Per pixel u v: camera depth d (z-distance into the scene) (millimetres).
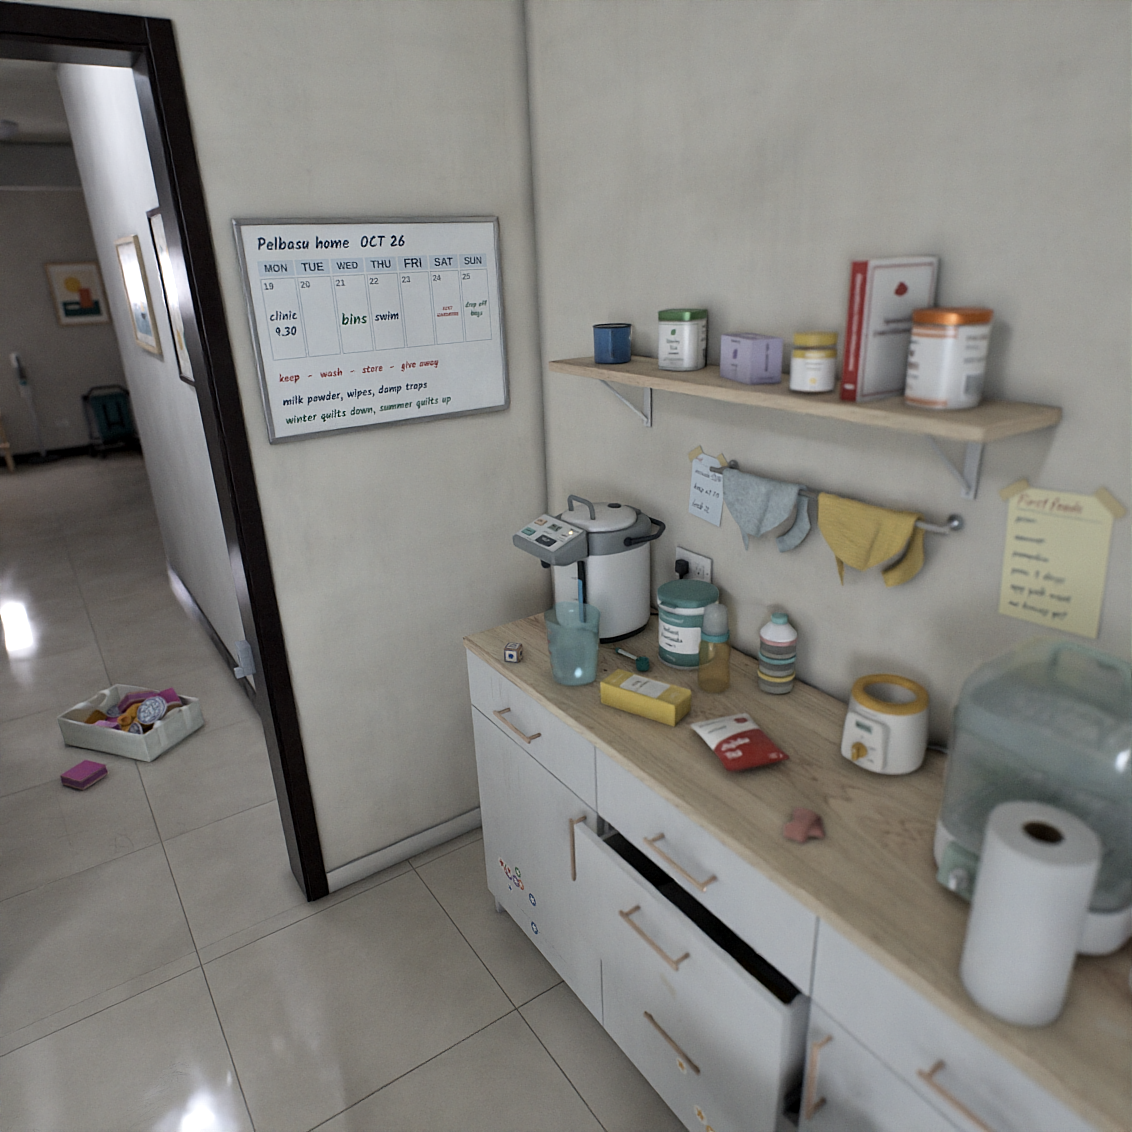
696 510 1870
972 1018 956
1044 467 1207
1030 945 903
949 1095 971
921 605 1437
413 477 2150
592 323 2035
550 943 1961
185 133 1643
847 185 1366
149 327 3307
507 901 2134
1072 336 1135
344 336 1934
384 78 1835
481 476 2265
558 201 2034
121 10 1541
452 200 2001
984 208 1192
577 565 1826
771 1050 1215
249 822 2672
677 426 1861
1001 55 1126
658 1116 1719
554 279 2126
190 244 1702
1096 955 1032
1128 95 1018
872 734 1360
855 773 1403
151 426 4052
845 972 1123
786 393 1358
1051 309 1149
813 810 1315
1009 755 1028
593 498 2212
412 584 2238
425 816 2488
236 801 2779
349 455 2035
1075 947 915
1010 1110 945
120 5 1538
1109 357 1103
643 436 1972
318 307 1882
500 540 2360
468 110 1961
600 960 1755
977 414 1142
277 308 1833
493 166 2035
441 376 2102
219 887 2397
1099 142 1055
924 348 1170
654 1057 1651
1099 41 1030
